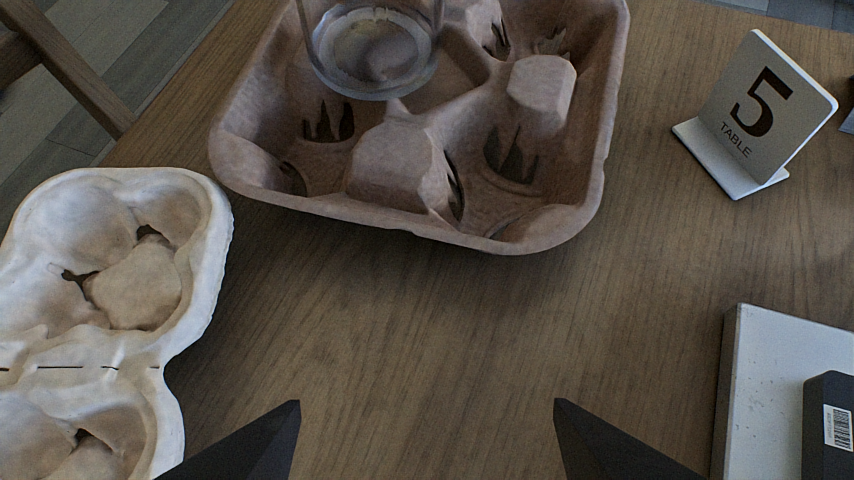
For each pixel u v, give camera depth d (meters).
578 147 0.294
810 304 0.283
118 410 0.242
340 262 0.306
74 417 0.230
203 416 0.269
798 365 0.251
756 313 0.264
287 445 0.119
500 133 0.307
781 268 0.293
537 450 0.255
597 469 0.098
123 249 0.313
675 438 0.255
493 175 0.325
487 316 0.287
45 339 0.247
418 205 0.281
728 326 0.271
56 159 1.267
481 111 0.302
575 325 0.283
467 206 0.315
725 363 0.262
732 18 0.383
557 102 0.289
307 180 0.329
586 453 0.105
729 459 0.234
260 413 0.268
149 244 0.301
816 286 0.288
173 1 1.512
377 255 0.307
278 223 0.319
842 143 0.330
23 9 0.556
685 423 0.258
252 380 0.276
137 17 1.487
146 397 0.226
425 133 0.282
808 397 0.240
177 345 0.243
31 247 0.267
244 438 0.108
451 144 0.306
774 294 0.286
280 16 0.335
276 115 0.329
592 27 0.337
